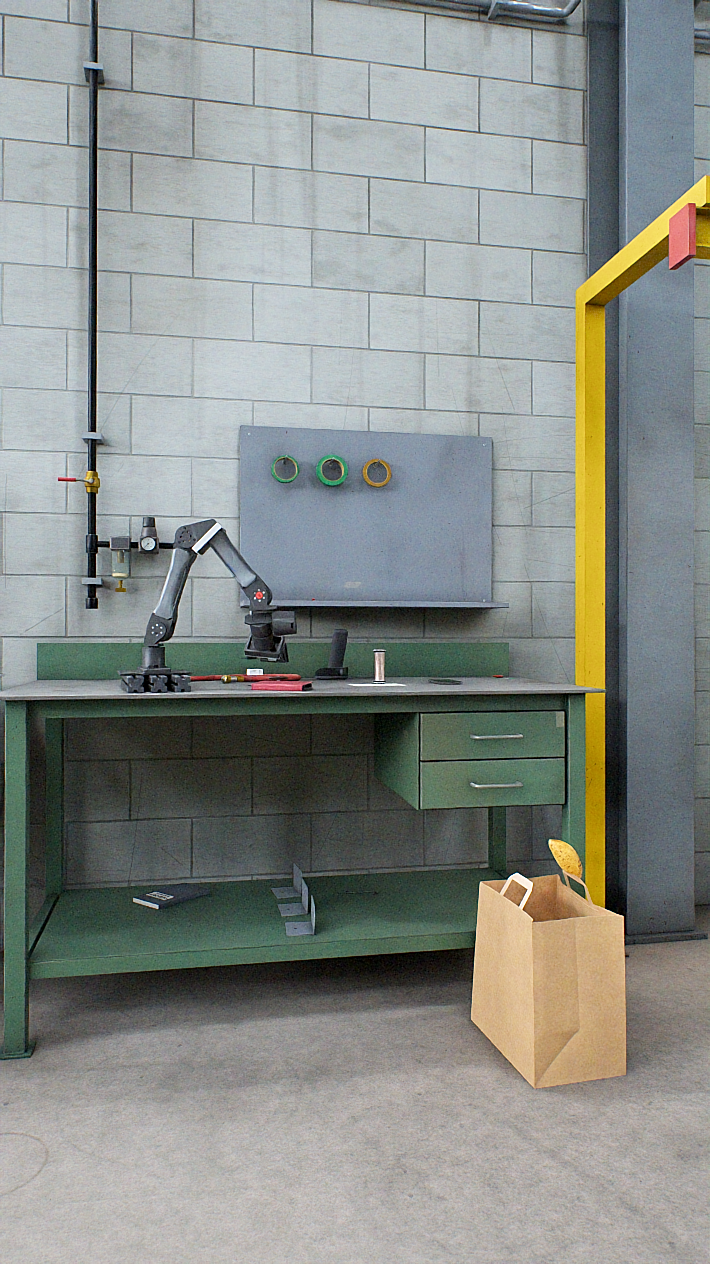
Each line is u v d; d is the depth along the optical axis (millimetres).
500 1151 1729
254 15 2988
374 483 3007
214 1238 1479
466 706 2362
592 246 3210
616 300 3228
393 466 3055
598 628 2813
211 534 2336
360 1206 1562
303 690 2269
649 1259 1431
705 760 3304
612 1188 1614
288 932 2345
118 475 2894
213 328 2956
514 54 3170
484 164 3146
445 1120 1838
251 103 2985
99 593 2880
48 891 2711
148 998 2450
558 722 2397
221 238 2963
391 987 2529
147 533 2827
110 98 2895
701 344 3310
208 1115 1856
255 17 2989
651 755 2932
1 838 2817
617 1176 1649
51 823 2714
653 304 2942
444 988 2522
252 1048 2156
